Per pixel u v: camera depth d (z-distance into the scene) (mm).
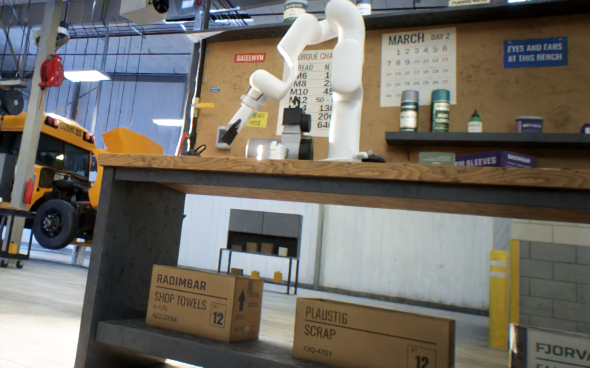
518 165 1759
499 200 1562
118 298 2278
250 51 2801
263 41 2778
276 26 2625
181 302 2174
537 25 2202
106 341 2102
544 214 1930
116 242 2256
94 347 2137
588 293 5975
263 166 1897
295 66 2063
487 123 2210
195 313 2133
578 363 1548
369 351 1794
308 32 2053
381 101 2430
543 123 2117
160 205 2573
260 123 2685
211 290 2119
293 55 2063
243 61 2807
